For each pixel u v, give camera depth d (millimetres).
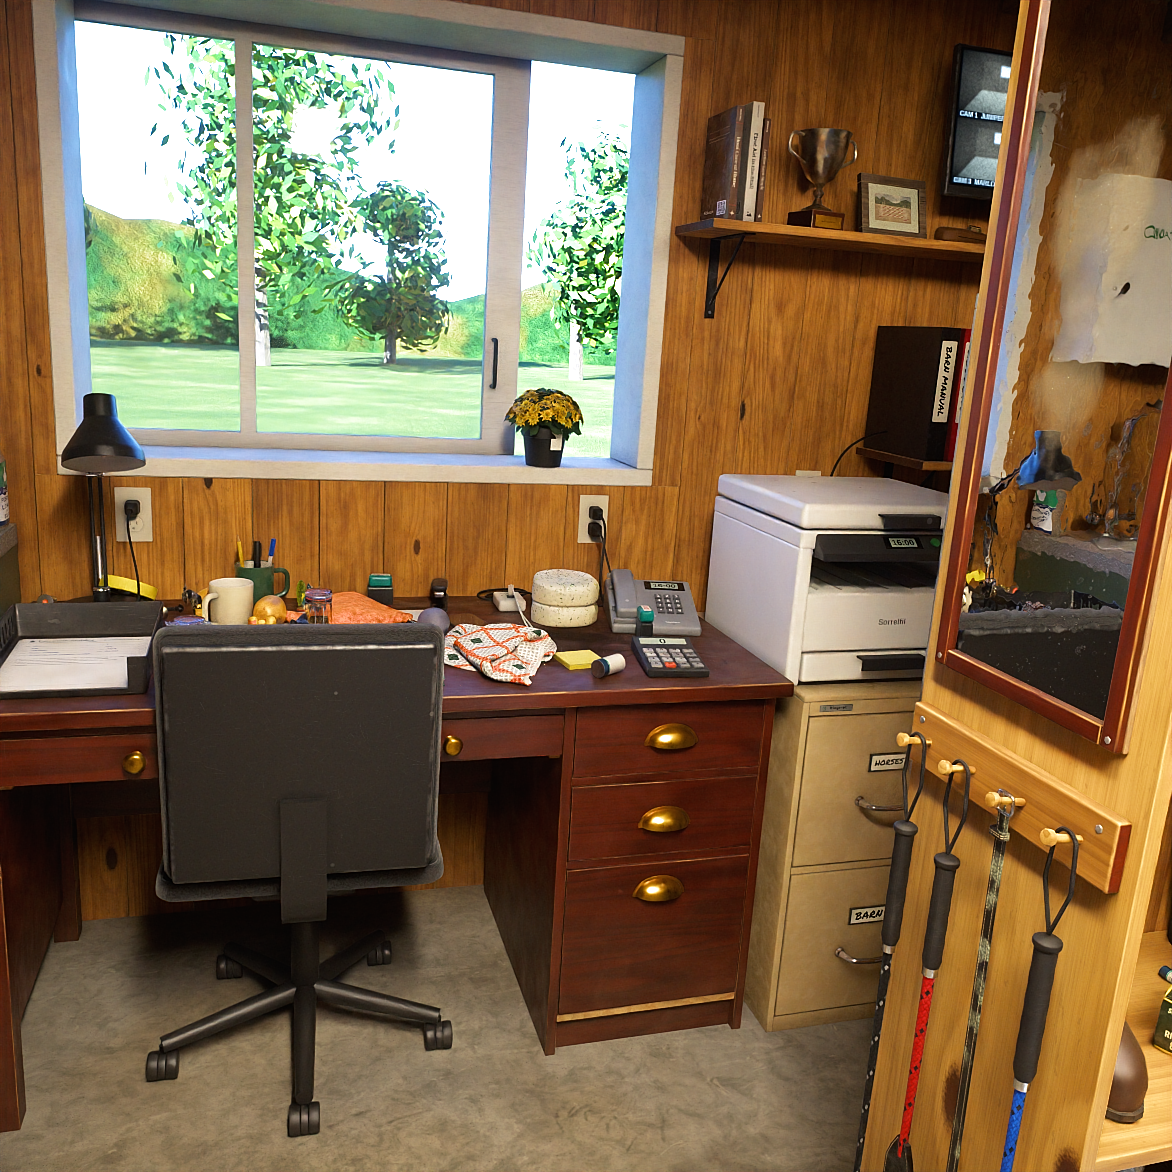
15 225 1998
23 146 1972
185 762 1569
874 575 2160
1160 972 1293
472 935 2394
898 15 2384
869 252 2484
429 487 2340
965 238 2378
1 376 2052
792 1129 1861
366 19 2141
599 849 1933
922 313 2580
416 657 1604
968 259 2505
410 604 2305
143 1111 1809
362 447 2495
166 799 1613
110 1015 2048
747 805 2002
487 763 2474
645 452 2459
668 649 2022
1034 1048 989
